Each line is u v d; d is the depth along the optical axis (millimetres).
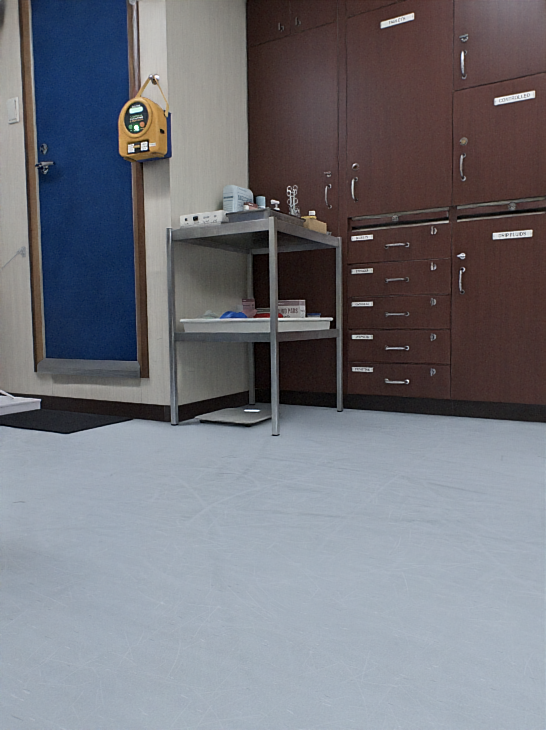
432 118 2428
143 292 2479
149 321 2491
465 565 999
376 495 1403
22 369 2951
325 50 2651
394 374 2588
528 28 2223
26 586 942
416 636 778
